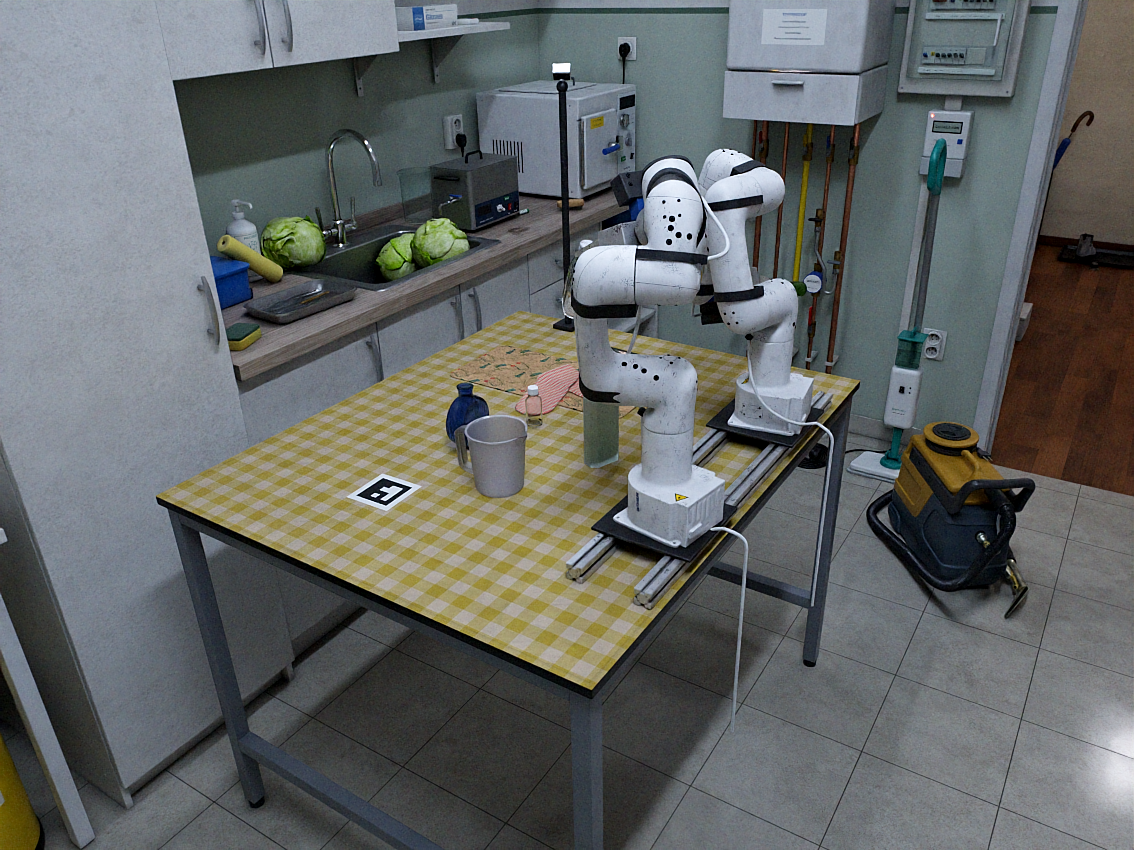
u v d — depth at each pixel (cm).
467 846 192.2
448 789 205.7
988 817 195.0
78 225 161.7
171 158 173.7
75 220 161.1
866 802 199.4
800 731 218.2
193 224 181.0
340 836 195.3
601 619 131.1
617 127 334.7
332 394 229.3
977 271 305.8
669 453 138.4
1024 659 238.3
